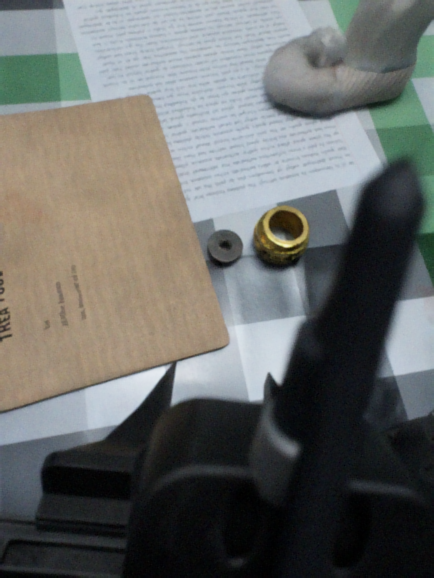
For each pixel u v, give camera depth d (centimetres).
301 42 36.1
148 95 36.5
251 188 34.8
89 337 29.1
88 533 14.8
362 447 7.6
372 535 6.6
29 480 26.2
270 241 30.6
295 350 5.2
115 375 28.4
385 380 30.5
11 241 30.9
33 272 30.3
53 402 27.8
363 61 35.1
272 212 31.1
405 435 26.8
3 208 31.7
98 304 29.9
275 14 41.9
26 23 38.5
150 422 17.7
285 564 5.5
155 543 6.5
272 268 32.6
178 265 31.5
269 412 6.1
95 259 31.0
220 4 41.6
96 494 14.9
